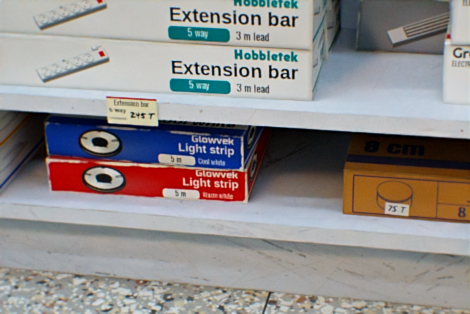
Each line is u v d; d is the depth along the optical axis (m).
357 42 1.171
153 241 1.165
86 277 1.197
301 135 1.280
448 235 1.065
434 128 1.015
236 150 1.104
